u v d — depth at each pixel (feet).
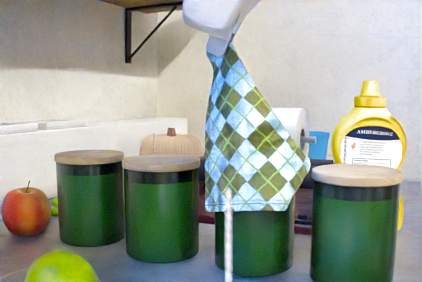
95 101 3.195
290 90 3.493
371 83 1.830
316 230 1.337
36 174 2.214
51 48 2.762
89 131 2.589
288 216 1.432
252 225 1.392
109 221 1.710
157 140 2.642
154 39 3.879
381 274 1.261
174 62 3.874
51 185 2.316
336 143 1.847
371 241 1.241
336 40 3.317
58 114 2.854
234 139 1.365
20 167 2.114
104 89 3.283
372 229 1.238
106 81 3.300
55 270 0.962
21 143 2.116
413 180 3.170
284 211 1.416
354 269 1.252
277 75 3.524
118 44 3.411
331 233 1.281
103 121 3.178
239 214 1.402
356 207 1.237
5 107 2.449
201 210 2.123
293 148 1.367
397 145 1.809
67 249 1.653
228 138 1.379
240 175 1.345
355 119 1.807
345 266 1.260
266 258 1.403
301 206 2.189
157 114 3.980
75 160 1.647
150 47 3.828
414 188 2.770
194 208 1.582
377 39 3.195
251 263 1.403
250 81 1.382
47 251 1.620
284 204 1.307
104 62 3.267
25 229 1.740
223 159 1.391
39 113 2.698
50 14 2.730
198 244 1.632
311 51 3.401
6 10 2.403
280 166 1.328
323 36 3.354
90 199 1.668
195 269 1.481
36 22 2.626
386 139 1.798
